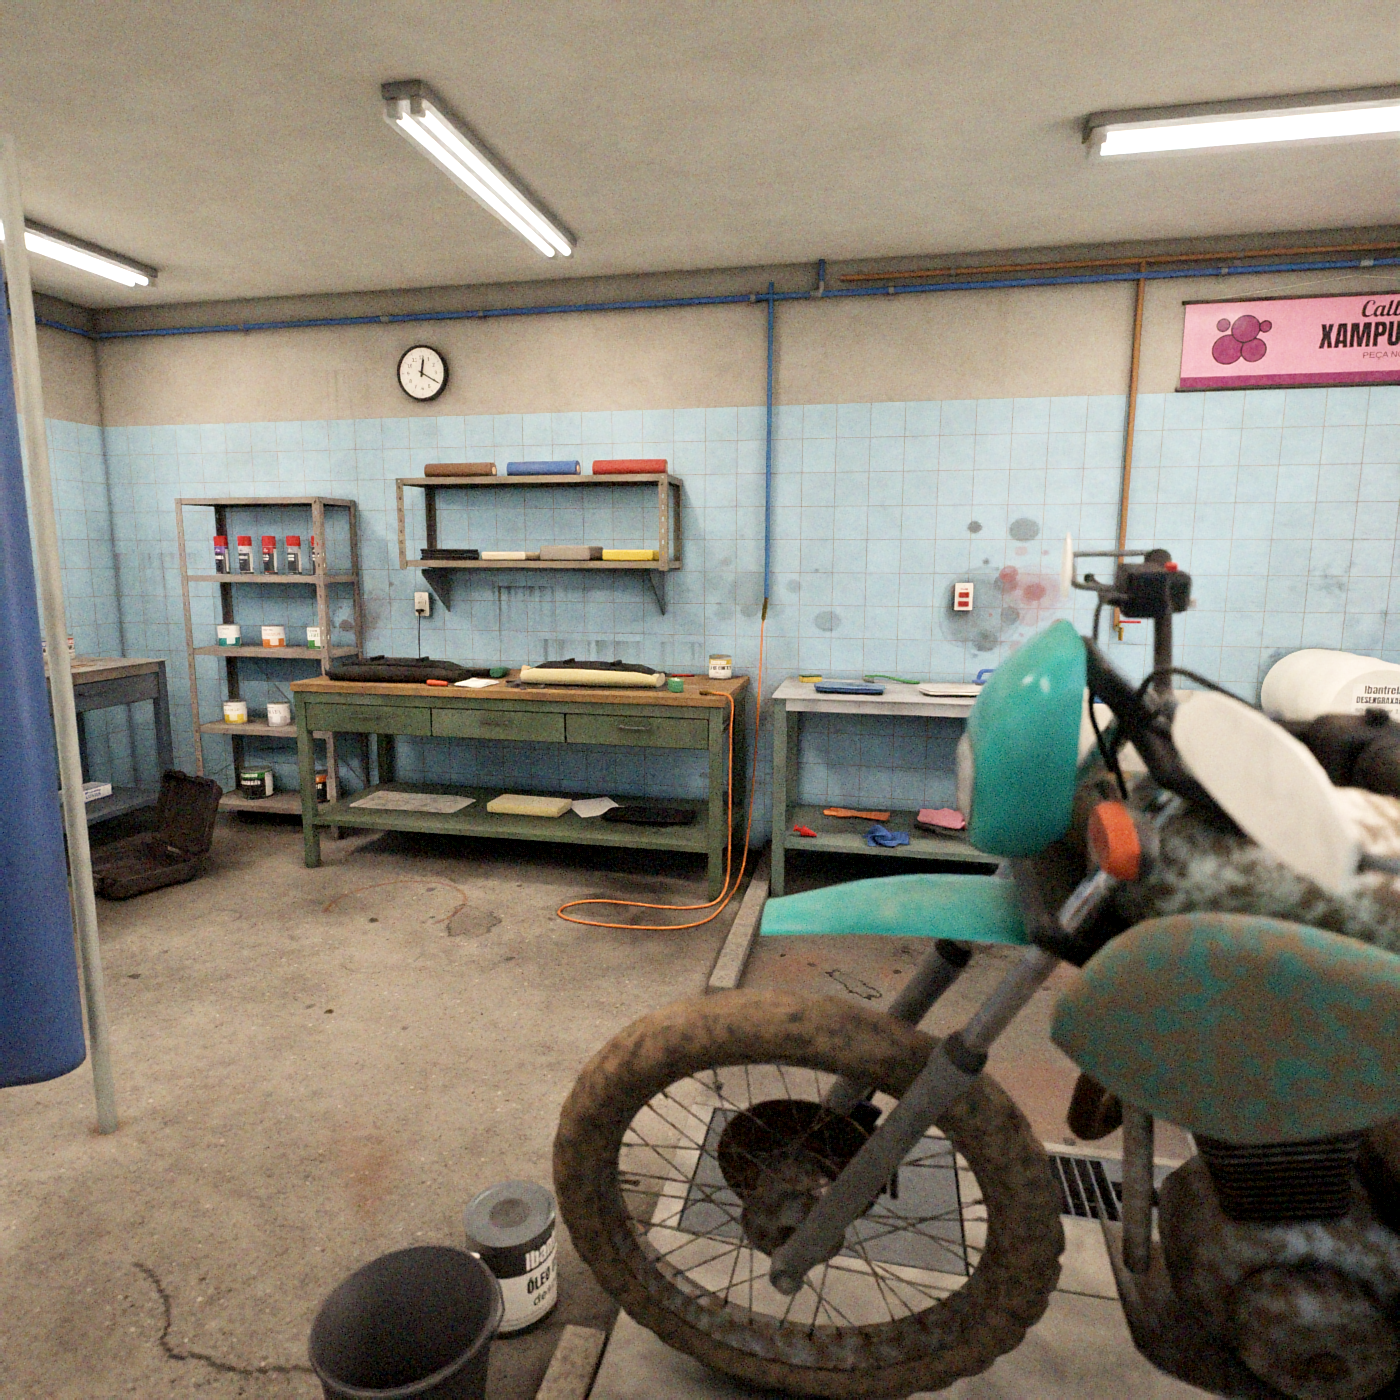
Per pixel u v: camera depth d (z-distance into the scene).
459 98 2.497
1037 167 2.928
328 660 4.336
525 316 4.185
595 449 4.208
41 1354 1.592
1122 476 3.753
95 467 4.713
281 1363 1.576
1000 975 3.044
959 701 3.489
